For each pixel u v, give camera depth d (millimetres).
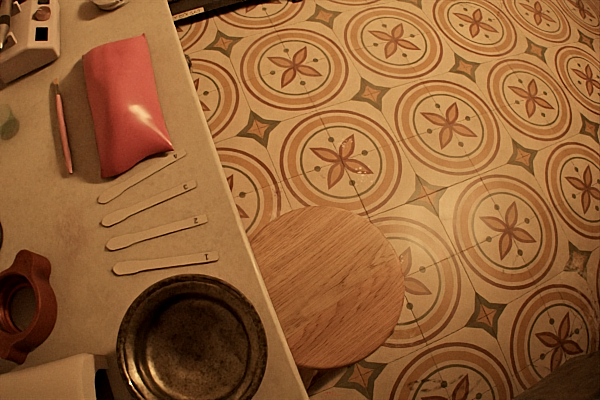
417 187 1312
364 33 1563
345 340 704
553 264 1212
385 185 1314
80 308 413
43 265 413
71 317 409
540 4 1703
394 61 1510
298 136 1379
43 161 482
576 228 1260
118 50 506
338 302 731
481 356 1108
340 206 1285
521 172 1339
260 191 1302
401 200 1294
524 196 1304
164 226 449
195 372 376
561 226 1264
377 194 1301
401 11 1620
